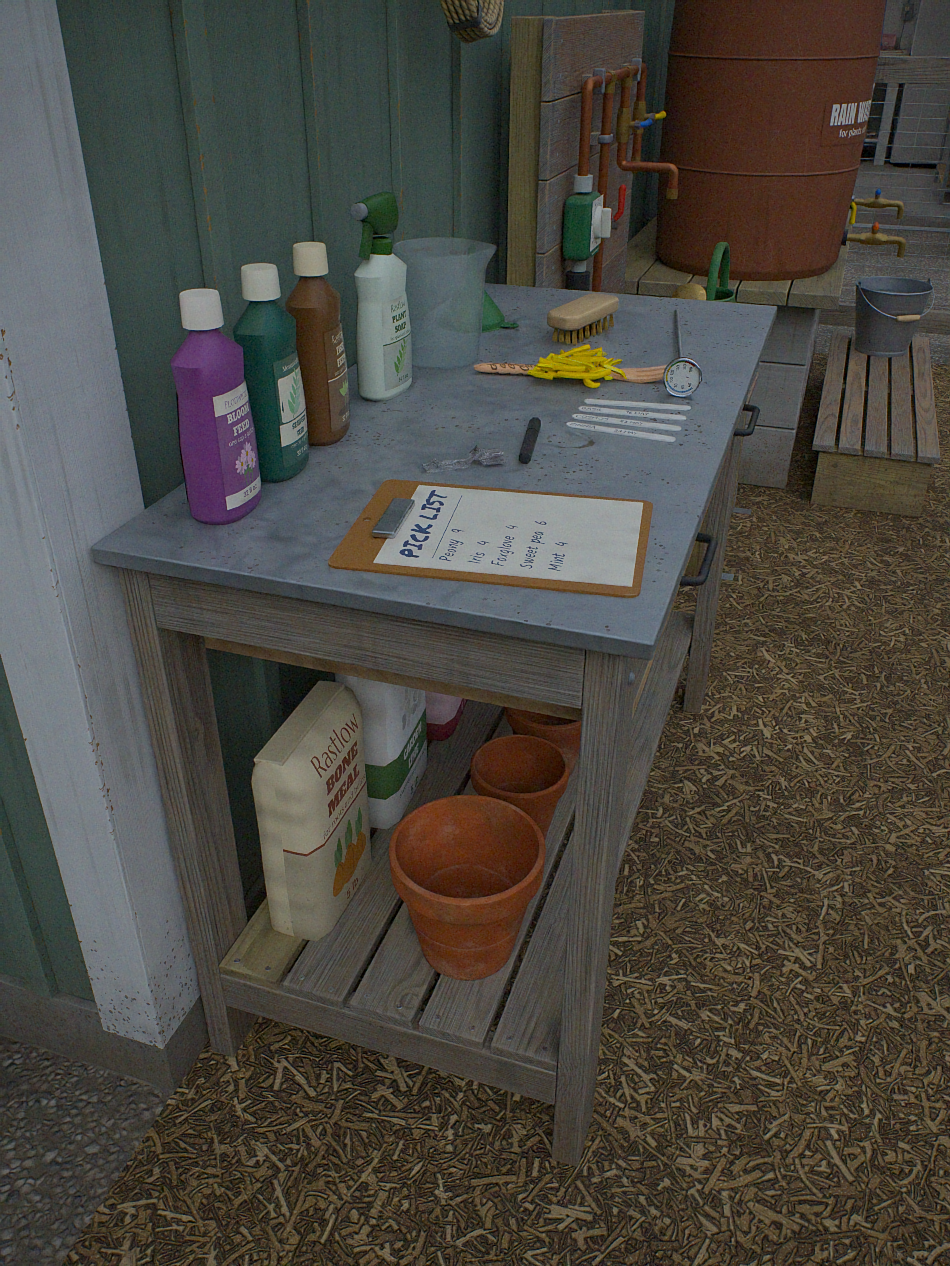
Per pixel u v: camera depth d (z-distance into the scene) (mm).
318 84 1432
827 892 1864
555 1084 1357
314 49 1406
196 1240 1347
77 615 1122
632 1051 1585
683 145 2985
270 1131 1475
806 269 3058
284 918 1499
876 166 9560
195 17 1153
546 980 1450
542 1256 1329
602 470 1290
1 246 934
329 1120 1489
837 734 2260
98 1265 1320
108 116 1075
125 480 1162
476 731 1938
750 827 2009
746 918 1812
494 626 996
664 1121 1487
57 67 961
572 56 2109
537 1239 1347
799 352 3147
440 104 1894
